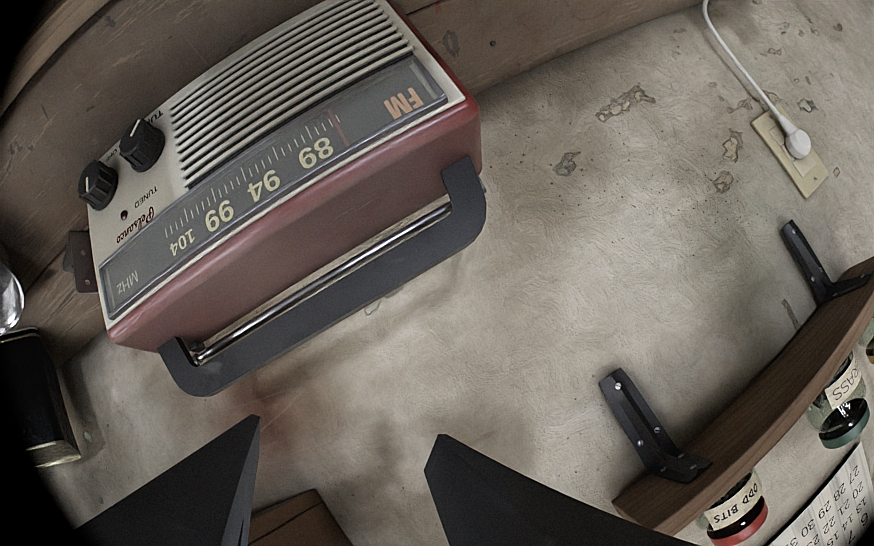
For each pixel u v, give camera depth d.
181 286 0.195
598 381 0.378
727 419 0.325
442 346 0.392
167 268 0.188
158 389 0.377
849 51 0.520
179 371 0.218
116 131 0.226
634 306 0.398
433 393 0.379
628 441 0.359
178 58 0.219
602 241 0.419
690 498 0.241
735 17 0.524
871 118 0.472
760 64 0.494
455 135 0.225
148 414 0.367
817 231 0.415
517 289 0.407
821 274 0.378
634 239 0.418
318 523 0.304
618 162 0.445
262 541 0.217
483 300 0.404
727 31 0.513
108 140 0.225
